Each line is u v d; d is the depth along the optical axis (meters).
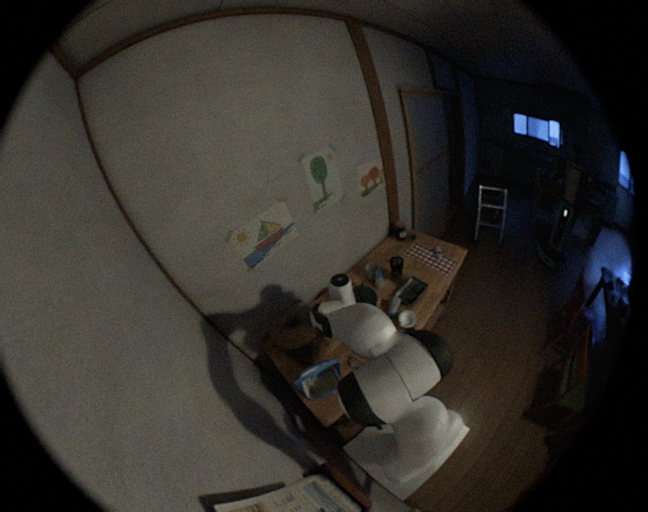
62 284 0.138
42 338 0.061
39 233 0.102
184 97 0.509
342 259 1.337
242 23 0.459
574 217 1.044
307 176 0.959
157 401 0.214
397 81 1.091
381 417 0.230
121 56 0.255
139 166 0.512
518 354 0.965
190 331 0.594
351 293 0.666
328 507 0.223
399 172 1.427
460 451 0.653
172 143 0.559
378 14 0.606
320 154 0.956
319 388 0.824
